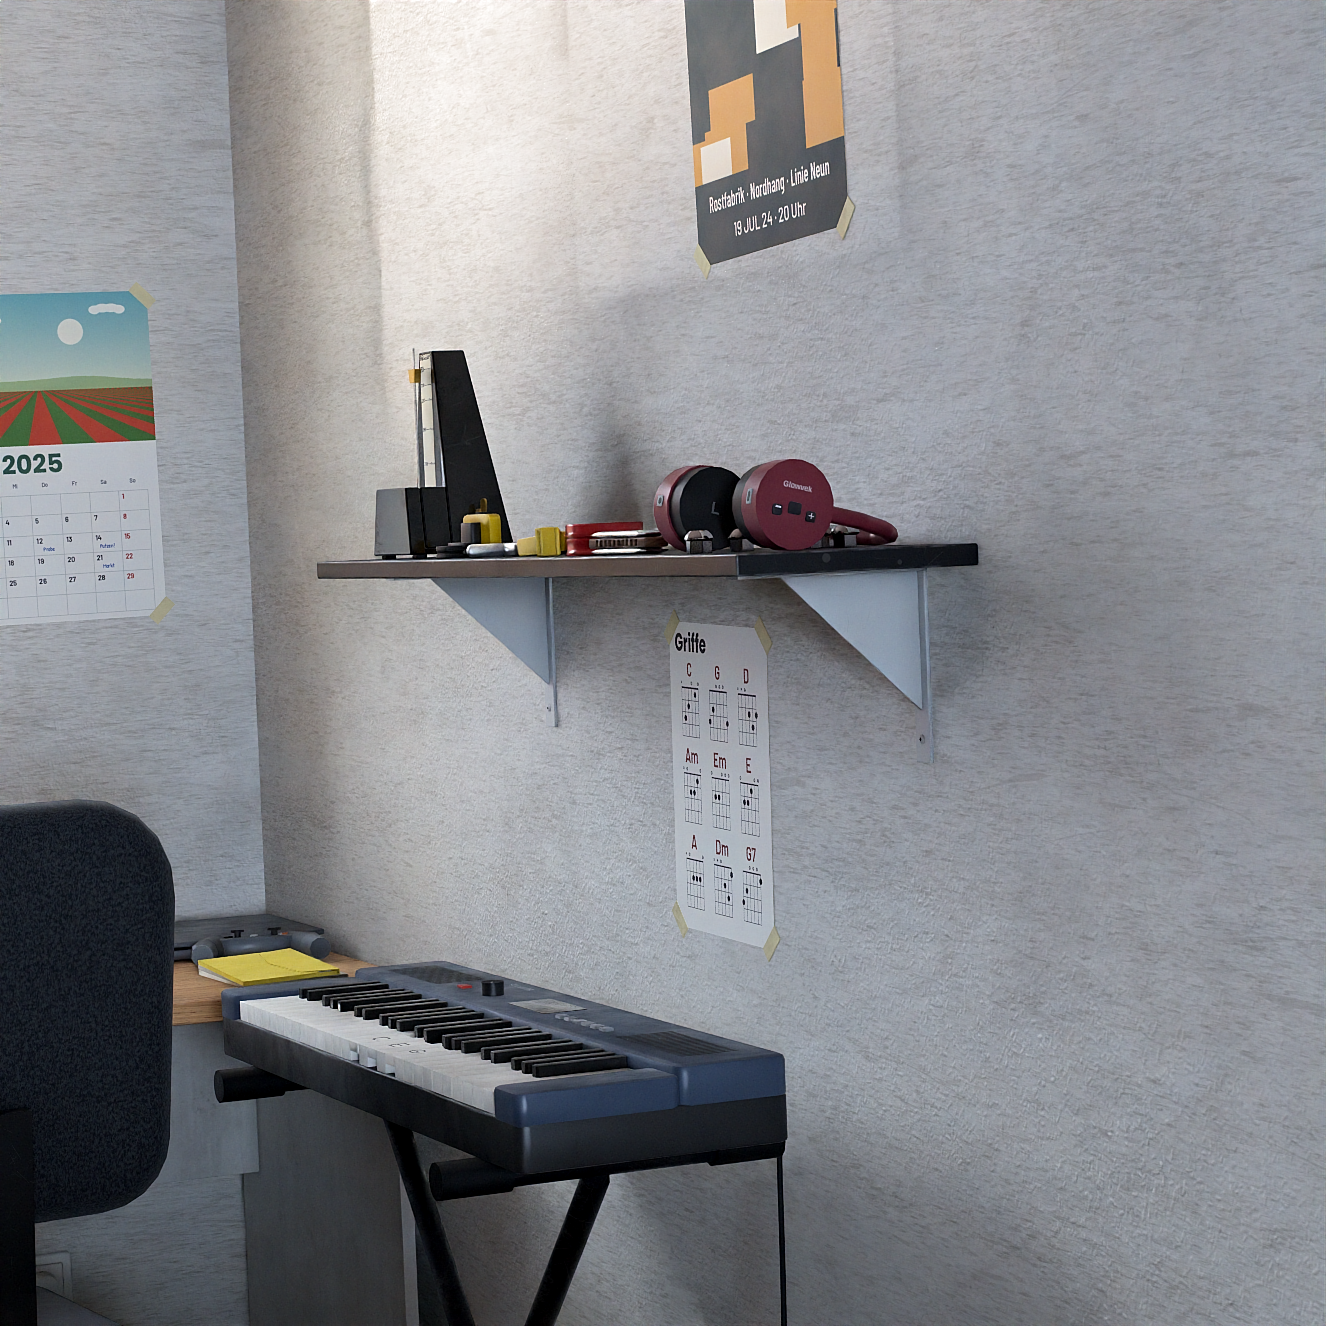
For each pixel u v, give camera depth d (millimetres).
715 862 3253
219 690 4481
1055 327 2648
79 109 4386
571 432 3511
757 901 3175
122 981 3217
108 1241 4433
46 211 4370
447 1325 3979
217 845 4484
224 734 4485
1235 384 2433
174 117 4439
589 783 3518
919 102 2821
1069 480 2642
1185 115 2471
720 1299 3297
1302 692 2379
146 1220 4454
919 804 2886
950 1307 2884
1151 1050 2580
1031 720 2712
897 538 2896
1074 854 2665
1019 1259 2775
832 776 3027
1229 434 2443
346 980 3536
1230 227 2428
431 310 3851
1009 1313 2795
